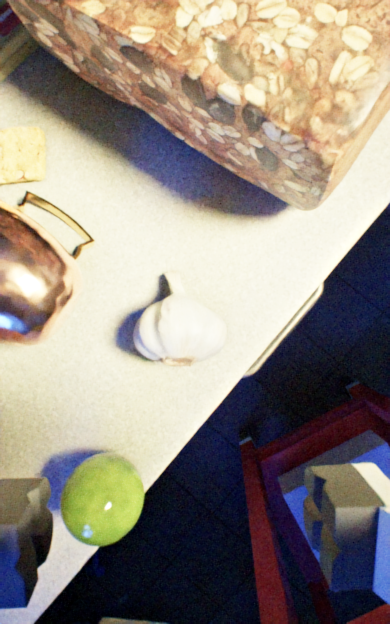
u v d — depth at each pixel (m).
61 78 0.307
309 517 0.086
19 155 0.298
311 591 0.926
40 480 0.081
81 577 1.198
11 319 0.231
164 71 0.189
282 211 0.294
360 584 0.074
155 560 1.186
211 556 1.176
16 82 0.310
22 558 0.072
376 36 0.164
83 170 0.304
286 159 0.195
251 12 0.174
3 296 0.224
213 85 0.179
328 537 0.077
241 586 1.168
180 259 0.298
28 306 0.231
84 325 0.301
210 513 1.180
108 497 0.239
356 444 0.905
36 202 0.297
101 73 0.254
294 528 0.949
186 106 0.209
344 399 1.165
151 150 0.301
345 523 0.072
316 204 0.230
